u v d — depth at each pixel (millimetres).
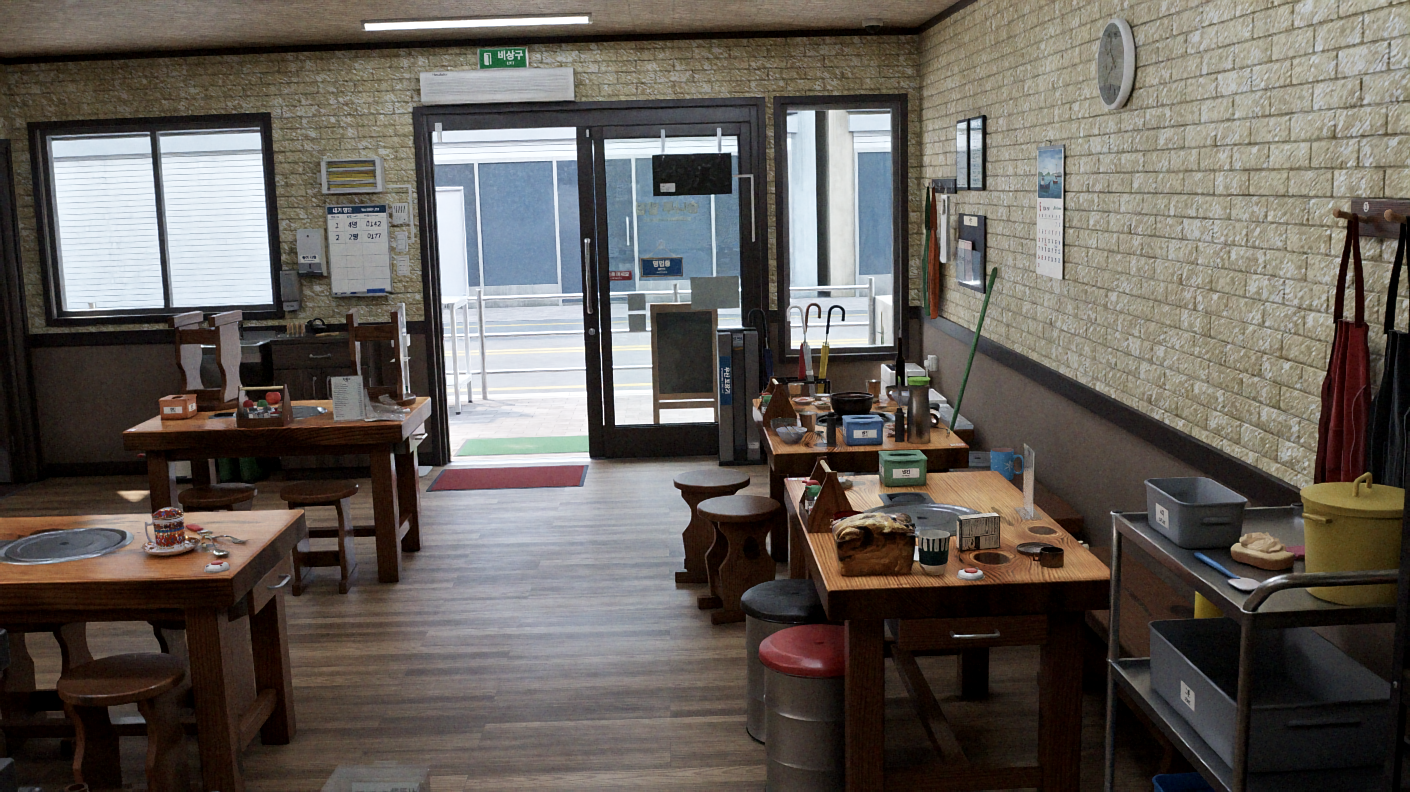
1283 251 3245
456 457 8379
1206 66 3653
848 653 3245
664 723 4139
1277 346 3281
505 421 9634
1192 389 3853
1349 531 2307
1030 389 5620
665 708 4259
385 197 7875
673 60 7795
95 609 3372
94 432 8062
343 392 5608
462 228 10318
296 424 5581
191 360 6108
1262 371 3373
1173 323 3975
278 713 4019
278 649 3986
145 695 3344
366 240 7902
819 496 3612
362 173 7758
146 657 3573
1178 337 3939
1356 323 2784
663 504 6996
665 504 6995
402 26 6728
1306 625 2266
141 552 3604
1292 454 3216
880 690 3255
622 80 7799
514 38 7724
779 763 3517
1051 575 3178
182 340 6014
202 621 3444
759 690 3948
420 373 8054
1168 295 4008
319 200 7868
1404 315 2688
